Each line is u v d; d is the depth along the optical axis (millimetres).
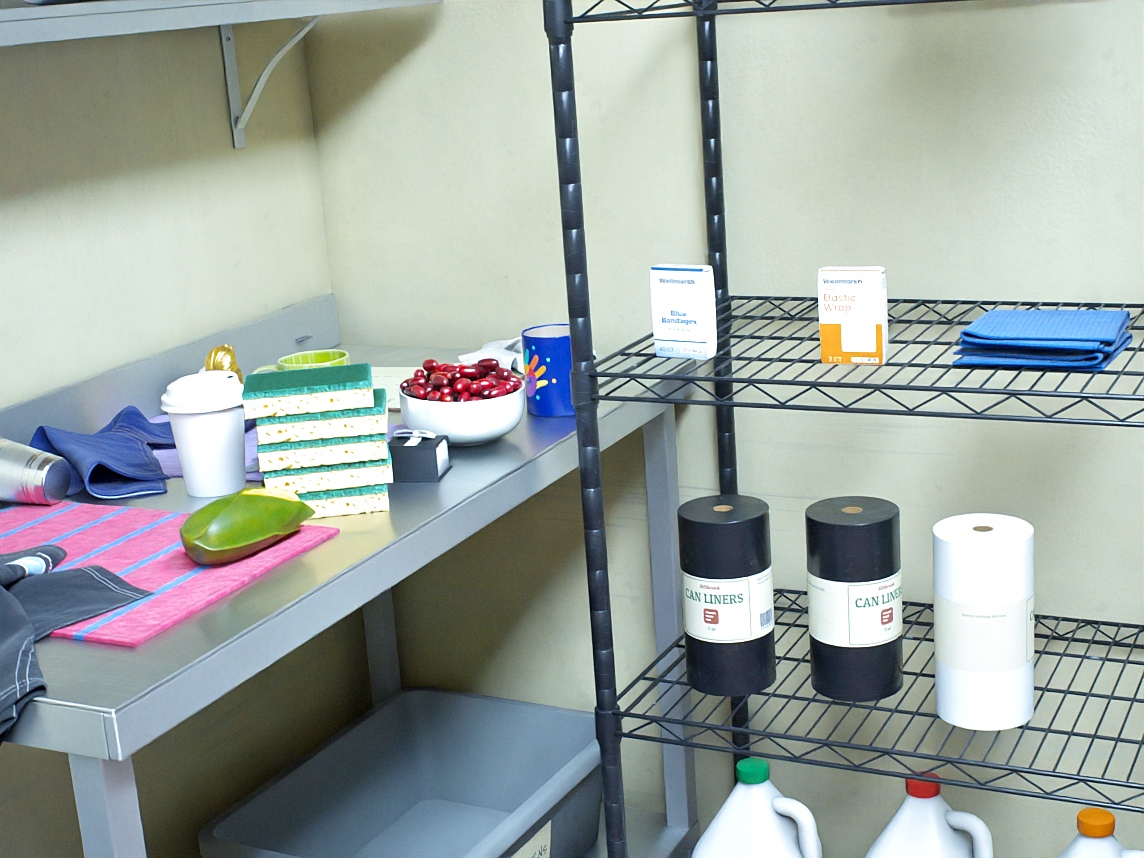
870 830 2452
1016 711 1914
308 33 2516
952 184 2156
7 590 1559
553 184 2404
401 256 2547
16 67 2016
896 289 2224
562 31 1833
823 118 2207
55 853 2145
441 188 2485
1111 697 1978
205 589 1570
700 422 2400
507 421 1974
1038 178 2107
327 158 2559
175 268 2291
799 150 2232
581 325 1918
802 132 2224
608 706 2038
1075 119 2069
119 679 1388
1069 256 2115
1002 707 1908
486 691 2690
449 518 1778
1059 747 2292
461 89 2428
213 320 2368
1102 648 2229
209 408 1833
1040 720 2293
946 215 2169
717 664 2045
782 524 2386
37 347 2070
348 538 1699
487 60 2398
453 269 2513
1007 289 2160
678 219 2334
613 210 2373
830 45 2178
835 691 2019
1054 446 2187
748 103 2246
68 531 1772
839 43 2172
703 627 2040
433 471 1864
